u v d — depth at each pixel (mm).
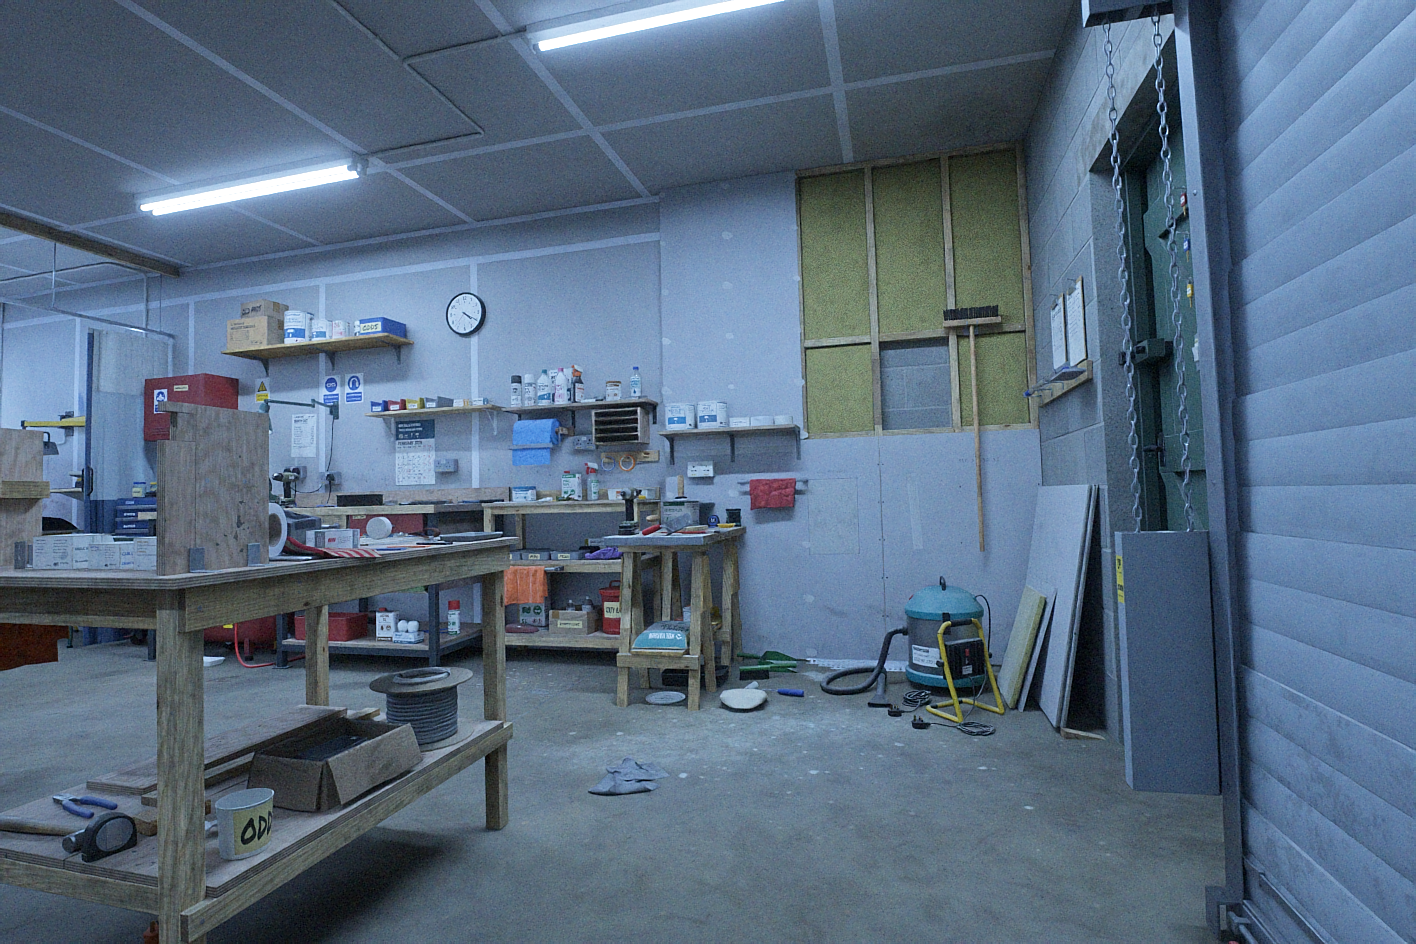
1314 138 1100
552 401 4226
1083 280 2608
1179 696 1419
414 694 1703
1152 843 1711
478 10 2528
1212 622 1450
